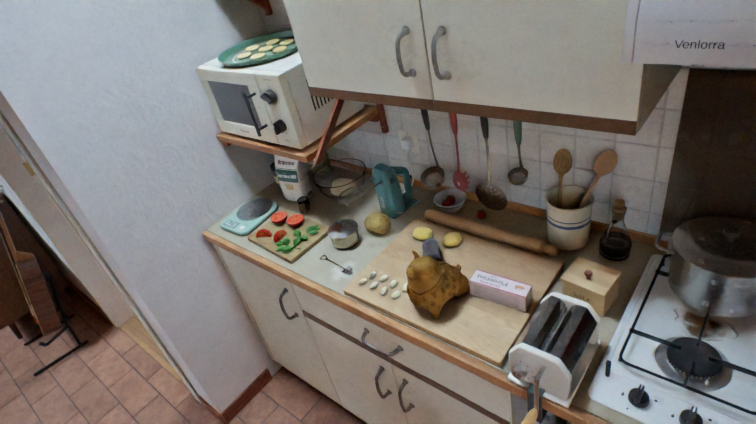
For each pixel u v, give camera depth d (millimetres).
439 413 1420
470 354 1134
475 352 1116
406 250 1466
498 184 1538
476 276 1243
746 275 949
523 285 1185
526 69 906
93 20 1396
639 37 628
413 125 1631
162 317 1793
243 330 2115
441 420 1439
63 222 2503
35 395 2547
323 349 1751
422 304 1189
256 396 2249
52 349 2822
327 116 1539
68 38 1359
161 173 1661
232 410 2159
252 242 1702
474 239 1442
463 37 953
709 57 591
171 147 1667
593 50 810
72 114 1411
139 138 1576
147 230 1670
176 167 1698
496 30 900
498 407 1180
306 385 2241
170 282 1785
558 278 1272
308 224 1698
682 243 1049
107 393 2454
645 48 631
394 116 1665
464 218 1502
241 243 1719
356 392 1785
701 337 1001
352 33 1135
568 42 829
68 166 1434
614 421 939
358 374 1666
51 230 2468
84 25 1382
